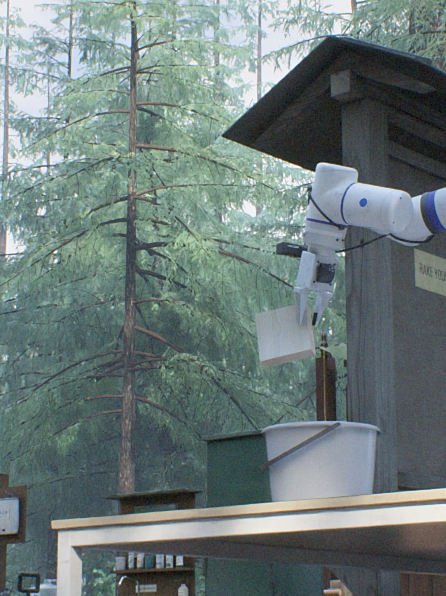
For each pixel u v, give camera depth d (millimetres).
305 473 3417
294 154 4871
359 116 4462
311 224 3544
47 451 15446
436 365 4580
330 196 3515
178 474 17177
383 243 4394
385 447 4241
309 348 3550
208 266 15570
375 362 4269
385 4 14716
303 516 2713
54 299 17945
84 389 15757
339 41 4460
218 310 16212
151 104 16275
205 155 16263
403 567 3991
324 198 3524
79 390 15603
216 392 15375
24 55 47660
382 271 4367
